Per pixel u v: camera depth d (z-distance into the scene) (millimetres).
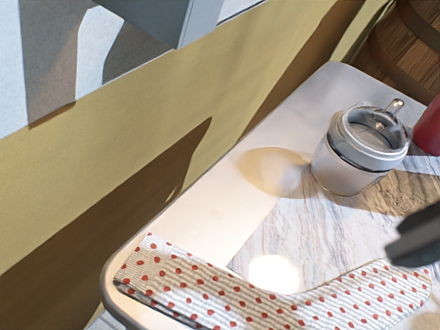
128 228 797
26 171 395
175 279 355
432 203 126
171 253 370
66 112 388
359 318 375
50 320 761
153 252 366
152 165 681
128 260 356
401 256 124
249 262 395
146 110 528
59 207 500
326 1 951
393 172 542
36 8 283
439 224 119
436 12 1053
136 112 508
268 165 491
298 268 405
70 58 345
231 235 411
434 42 1062
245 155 492
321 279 404
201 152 886
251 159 490
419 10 1096
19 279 537
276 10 700
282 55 932
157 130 602
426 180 549
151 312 340
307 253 420
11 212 419
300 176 491
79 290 791
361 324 372
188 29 299
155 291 343
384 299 396
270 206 450
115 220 703
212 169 463
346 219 465
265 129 533
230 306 352
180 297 346
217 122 840
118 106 462
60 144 414
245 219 429
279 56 915
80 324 976
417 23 1095
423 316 406
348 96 637
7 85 306
